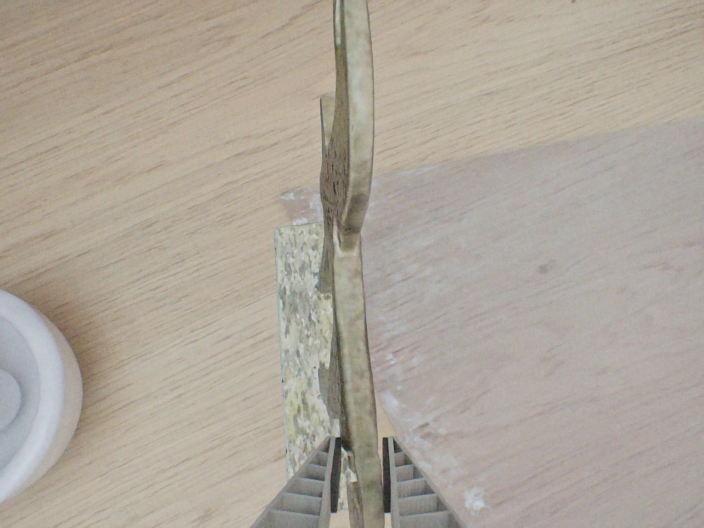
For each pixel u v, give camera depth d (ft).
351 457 0.870
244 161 1.497
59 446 1.147
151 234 1.450
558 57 1.588
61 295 1.412
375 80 1.555
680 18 1.626
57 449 1.143
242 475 1.345
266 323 1.417
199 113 1.518
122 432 1.355
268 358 1.400
